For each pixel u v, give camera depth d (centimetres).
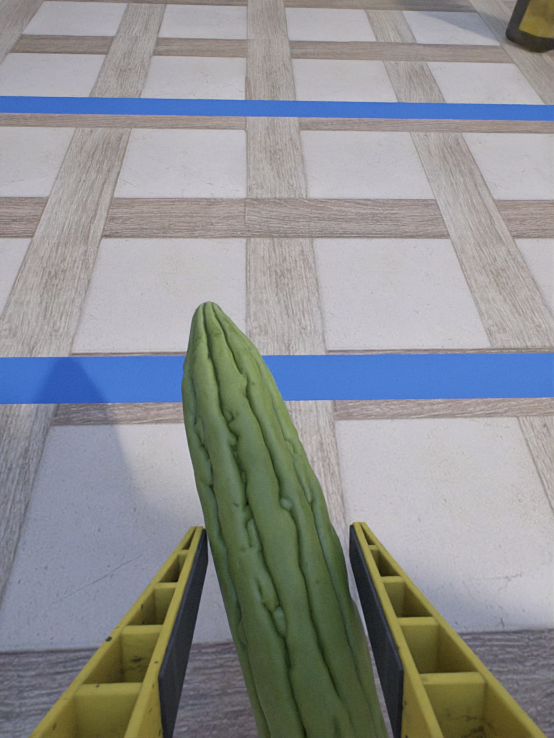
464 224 36.3
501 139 43.9
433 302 31.4
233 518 12.5
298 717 11.4
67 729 7.9
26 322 29.2
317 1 62.8
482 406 26.8
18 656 19.1
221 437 13.4
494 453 25.1
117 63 50.1
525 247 35.0
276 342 28.9
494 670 19.4
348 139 42.9
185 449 24.6
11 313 29.5
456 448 25.2
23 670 18.8
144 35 54.5
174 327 29.3
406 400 26.8
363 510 23.0
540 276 33.2
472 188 39.1
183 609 10.5
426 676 8.3
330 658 11.7
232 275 32.2
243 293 31.2
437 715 8.3
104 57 50.9
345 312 30.6
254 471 12.9
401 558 21.8
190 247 33.7
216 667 19.1
